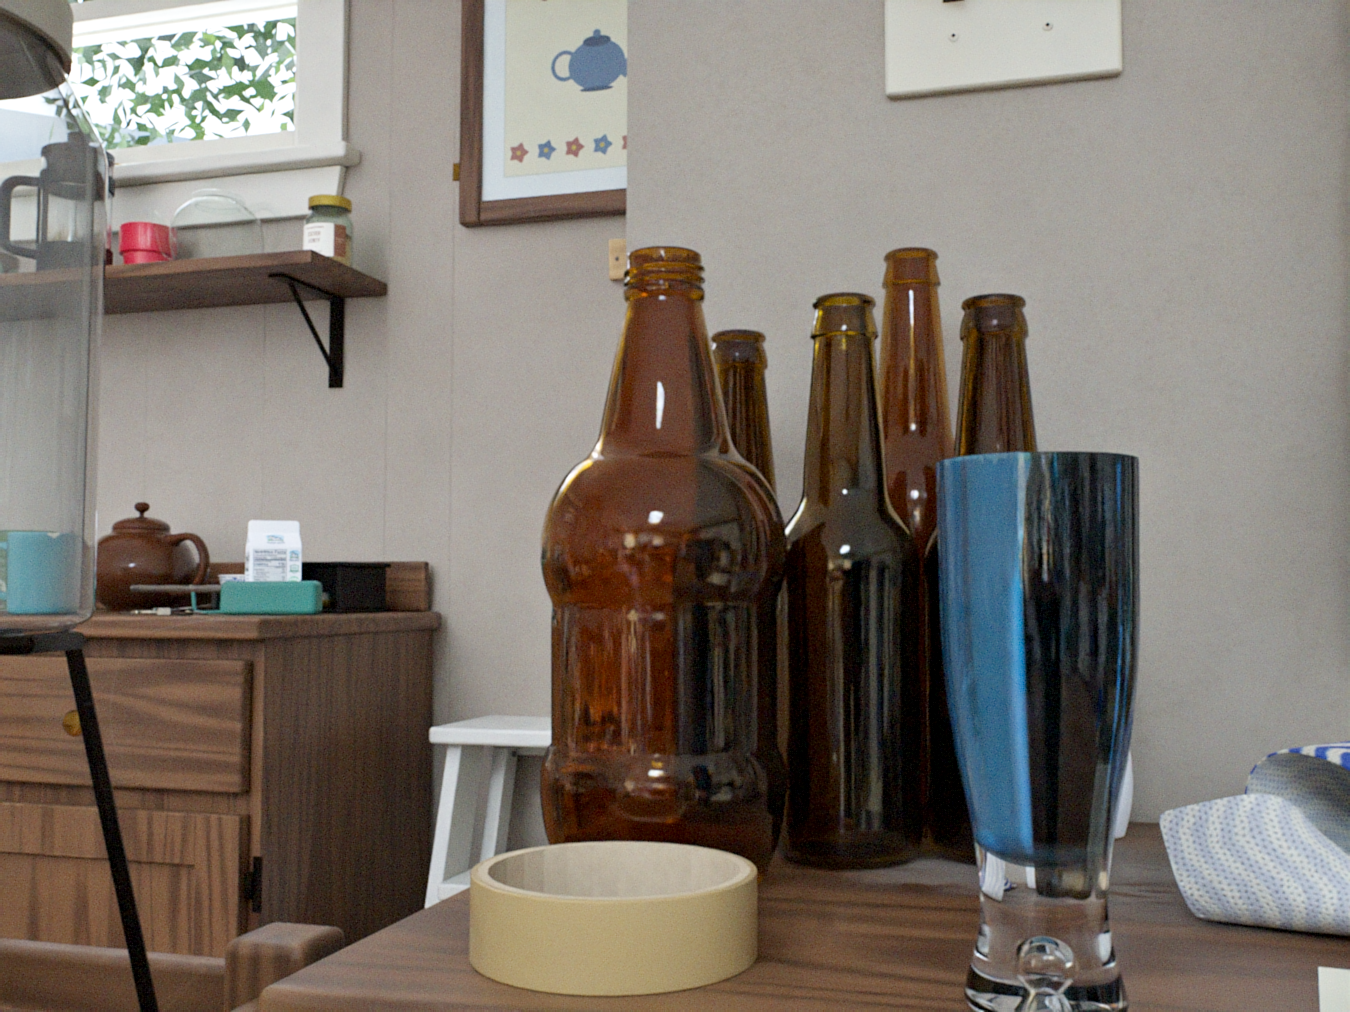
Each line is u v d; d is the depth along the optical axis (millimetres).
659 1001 347
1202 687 621
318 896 1530
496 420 1825
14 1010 527
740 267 697
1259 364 622
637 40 722
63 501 2021
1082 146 652
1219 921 425
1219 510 623
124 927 440
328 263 1733
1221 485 624
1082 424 643
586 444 1785
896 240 675
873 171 680
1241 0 635
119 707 1459
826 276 684
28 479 2042
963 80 665
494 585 1810
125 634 1445
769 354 690
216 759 1420
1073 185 652
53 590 1525
